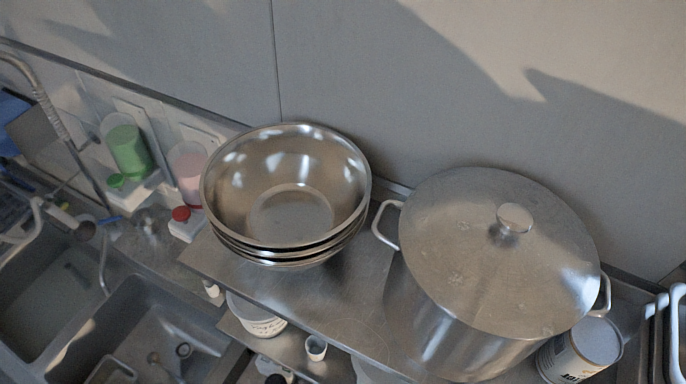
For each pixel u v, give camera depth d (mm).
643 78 393
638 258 560
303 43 570
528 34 422
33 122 1176
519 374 549
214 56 672
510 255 421
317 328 581
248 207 651
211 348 1581
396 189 701
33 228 1548
